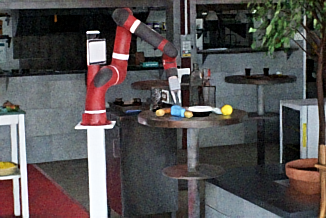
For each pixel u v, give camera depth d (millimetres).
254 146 8992
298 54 9361
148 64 8457
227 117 4445
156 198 5470
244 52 8848
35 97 8194
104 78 4716
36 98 8199
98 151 4819
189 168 4694
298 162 5320
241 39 14289
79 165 8079
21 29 10745
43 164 8178
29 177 7507
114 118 5407
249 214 4856
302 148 6060
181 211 6095
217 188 5298
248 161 8089
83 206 6323
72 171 7773
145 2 8525
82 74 8360
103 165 4830
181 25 8702
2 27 10835
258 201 4663
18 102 8130
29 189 6981
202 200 6439
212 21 14780
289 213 4317
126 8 4783
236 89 9094
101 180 4843
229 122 4401
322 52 5024
